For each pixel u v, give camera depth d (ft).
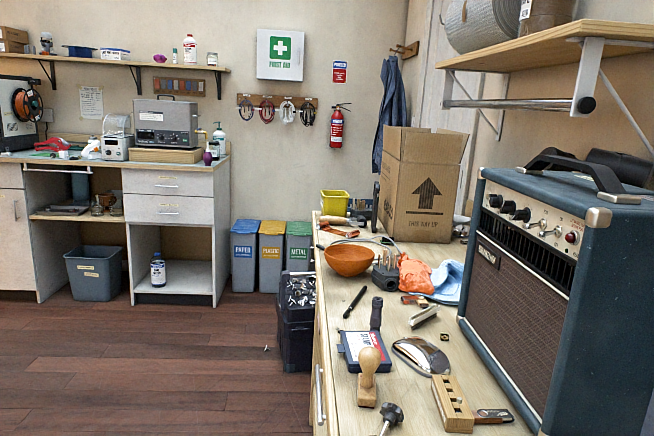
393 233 4.275
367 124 10.150
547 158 2.025
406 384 2.089
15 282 8.624
